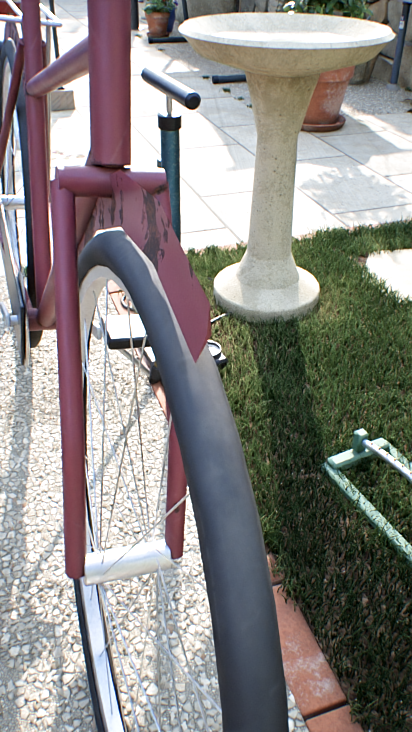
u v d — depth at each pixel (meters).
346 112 3.556
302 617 0.983
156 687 0.894
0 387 1.453
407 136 3.177
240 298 1.699
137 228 0.506
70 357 0.574
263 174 1.568
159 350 0.421
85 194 0.575
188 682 0.901
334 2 2.859
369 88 4.057
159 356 0.421
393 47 4.141
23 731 0.842
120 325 1.052
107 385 1.465
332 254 1.991
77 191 0.570
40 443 1.302
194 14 6.168
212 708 0.872
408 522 1.134
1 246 1.386
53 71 0.765
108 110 0.552
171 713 0.863
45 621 0.975
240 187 2.540
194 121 3.345
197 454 0.377
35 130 1.061
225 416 0.390
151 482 1.217
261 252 1.676
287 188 1.585
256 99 1.466
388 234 2.130
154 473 1.237
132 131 3.169
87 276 0.680
